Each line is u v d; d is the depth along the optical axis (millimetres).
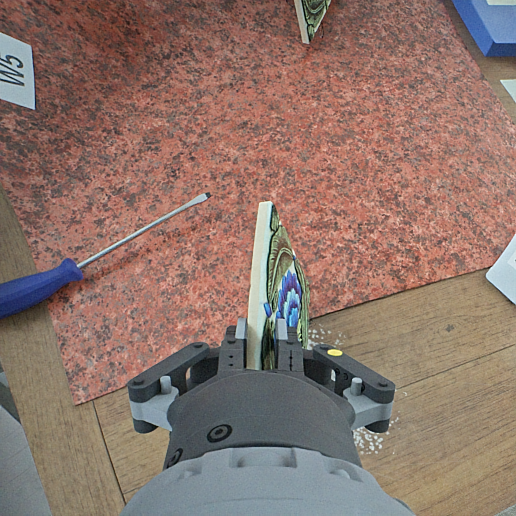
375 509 94
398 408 446
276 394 144
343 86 495
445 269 486
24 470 423
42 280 336
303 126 467
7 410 429
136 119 408
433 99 532
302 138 464
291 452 109
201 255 408
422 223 488
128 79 413
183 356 209
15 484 418
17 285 328
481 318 491
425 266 479
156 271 392
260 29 475
